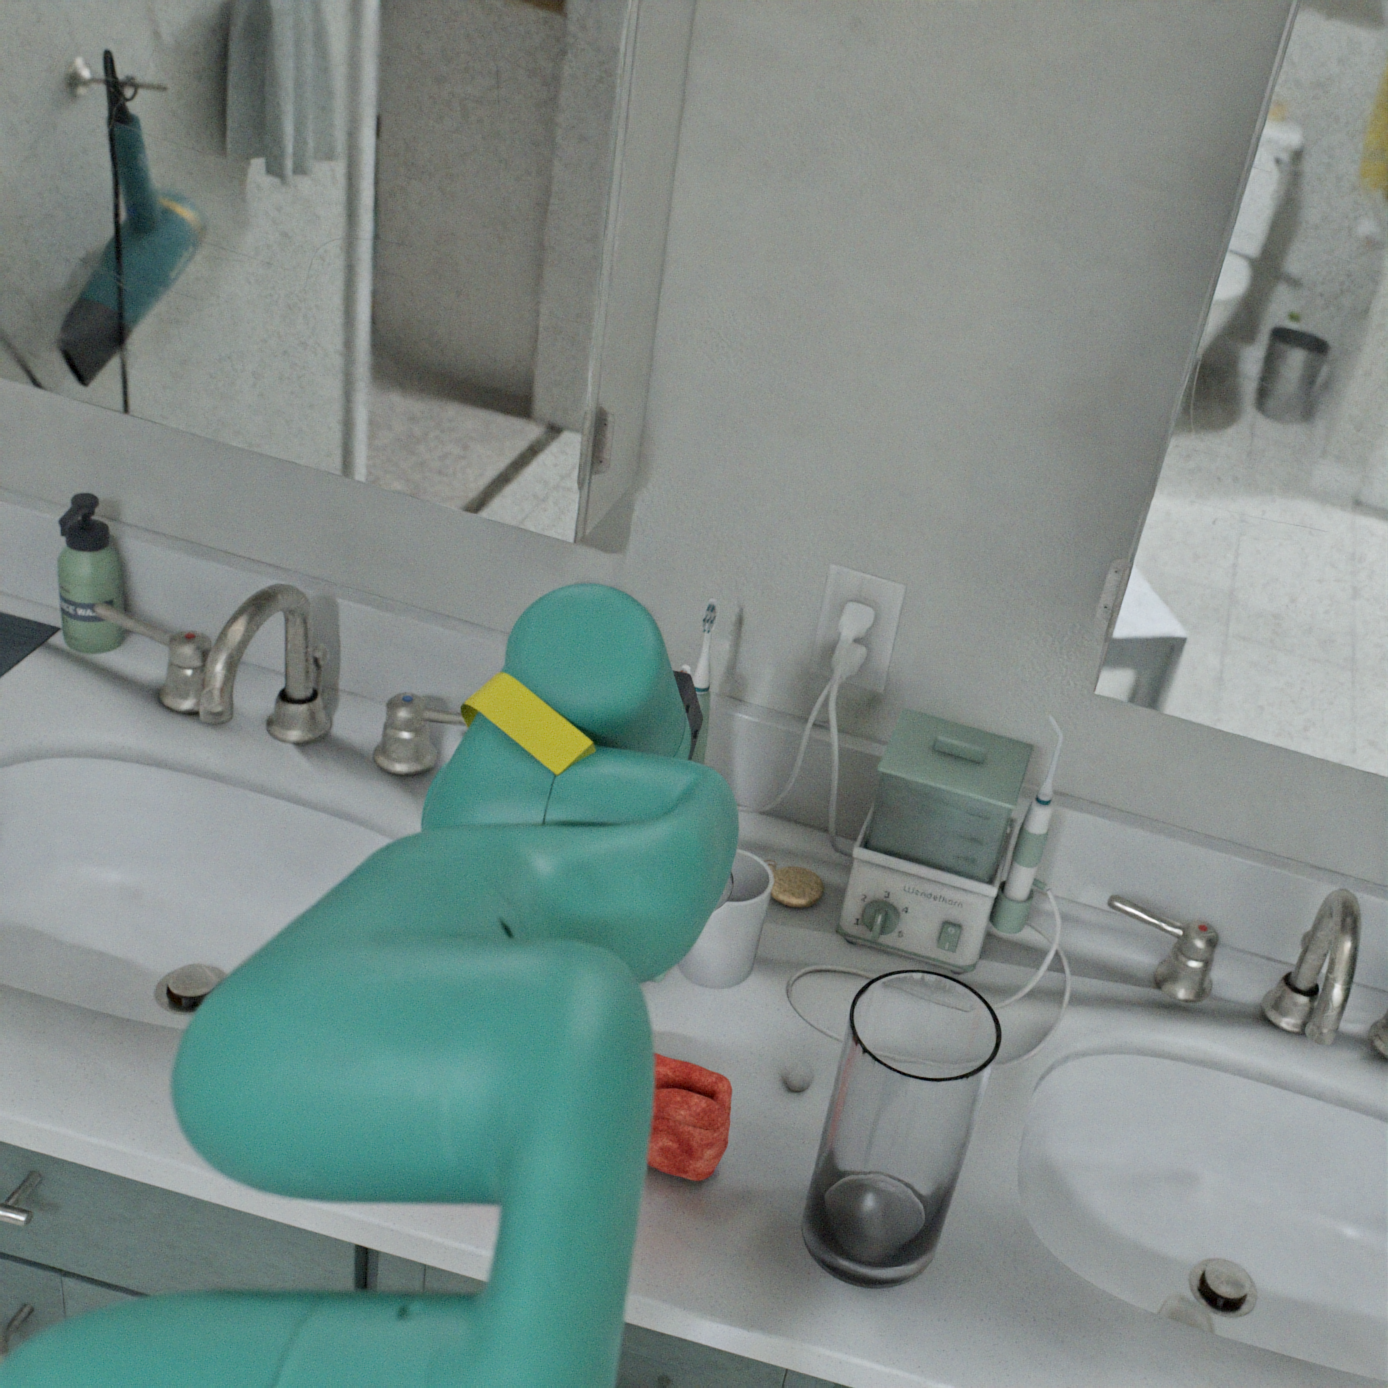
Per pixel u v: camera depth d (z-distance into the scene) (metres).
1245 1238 1.548
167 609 1.598
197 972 1.496
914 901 1.451
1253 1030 1.526
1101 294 1.337
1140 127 1.269
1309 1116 1.533
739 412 1.434
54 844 1.535
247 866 1.565
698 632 1.549
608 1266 0.516
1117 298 1.337
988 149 1.294
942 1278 1.228
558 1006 0.533
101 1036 1.229
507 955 0.547
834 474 1.450
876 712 1.565
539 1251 0.491
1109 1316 1.235
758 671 1.561
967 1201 1.291
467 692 1.595
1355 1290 1.526
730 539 1.496
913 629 1.515
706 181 1.338
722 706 1.567
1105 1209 1.535
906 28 1.258
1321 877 1.568
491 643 1.564
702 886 0.748
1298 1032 1.534
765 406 1.428
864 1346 1.167
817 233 1.346
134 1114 1.182
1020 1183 1.486
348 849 1.538
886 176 1.316
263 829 1.544
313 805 1.516
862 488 1.452
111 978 1.489
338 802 1.508
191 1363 0.474
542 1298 0.485
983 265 1.340
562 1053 0.524
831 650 1.532
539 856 0.676
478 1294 0.504
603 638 0.812
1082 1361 1.199
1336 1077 1.501
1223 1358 1.229
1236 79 1.242
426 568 1.558
